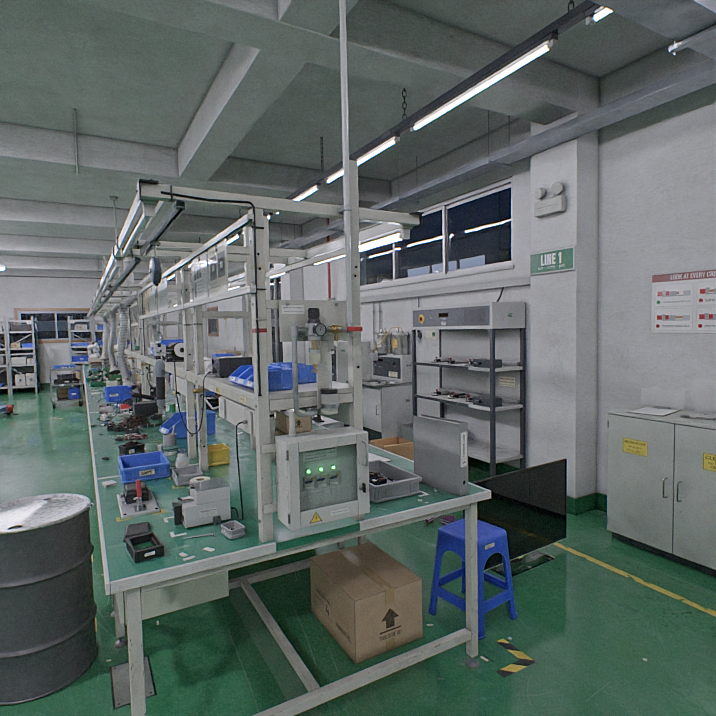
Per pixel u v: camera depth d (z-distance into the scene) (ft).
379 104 13.982
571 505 13.034
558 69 12.010
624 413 11.007
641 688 6.802
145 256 8.794
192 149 14.973
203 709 6.588
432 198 18.927
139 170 16.481
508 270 15.770
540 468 10.656
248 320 9.764
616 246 12.588
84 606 7.366
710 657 7.399
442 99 10.808
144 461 8.831
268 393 5.573
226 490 6.232
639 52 11.563
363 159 13.954
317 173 19.637
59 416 30.203
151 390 17.596
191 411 9.295
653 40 11.081
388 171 20.018
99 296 16.469
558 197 12.756
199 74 12.144
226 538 5.735
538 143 12.754
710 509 9.590
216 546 5.528
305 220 28.754
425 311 17.269
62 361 46.889
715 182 10.587
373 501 6.783
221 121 12.599
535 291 13.781
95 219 24.516
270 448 5.592
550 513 10.901
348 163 5.748
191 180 17.436
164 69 11.879
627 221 12.308
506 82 11.194
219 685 7.027
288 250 9.077
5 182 20.423
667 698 6.612
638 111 10.940
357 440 5.666
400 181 20.715
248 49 9.988
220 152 14.790
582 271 12.742
